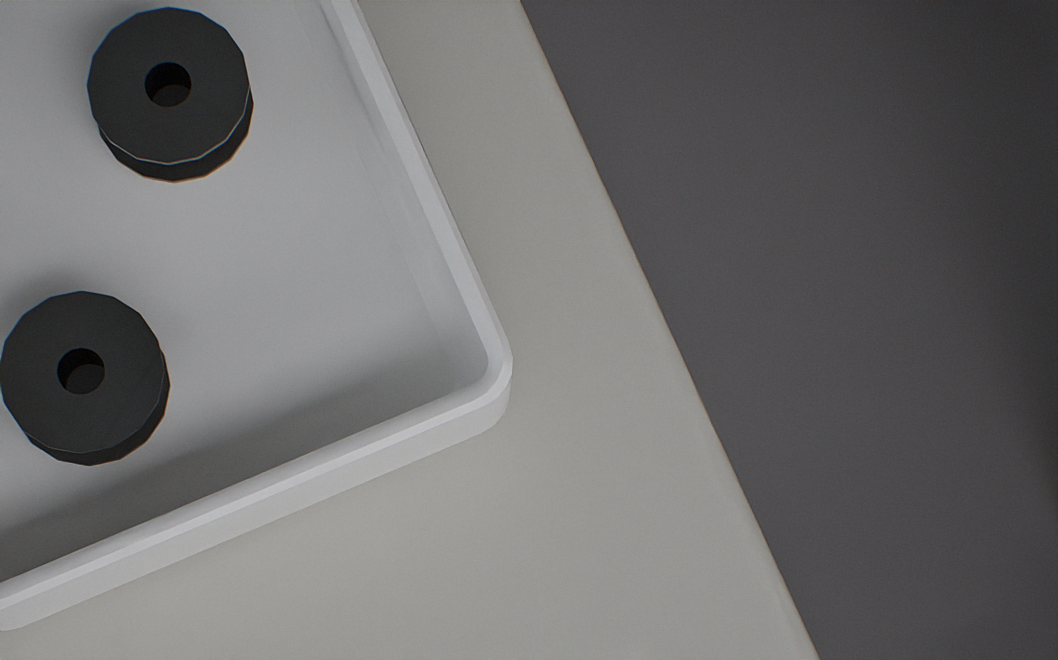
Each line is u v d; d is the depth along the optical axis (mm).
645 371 368
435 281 365
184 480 362
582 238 371
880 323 1295
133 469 362
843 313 1296
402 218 367
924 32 1319
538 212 372
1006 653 1270
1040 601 1274
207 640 362
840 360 1292
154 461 363
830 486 1282
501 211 372
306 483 348
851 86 1314
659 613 363
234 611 362
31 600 346
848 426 1287
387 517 365
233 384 364
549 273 370
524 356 368
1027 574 1276
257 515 354
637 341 369
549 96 375
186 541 351
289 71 371
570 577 363
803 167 1307
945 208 1304
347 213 368
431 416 346
